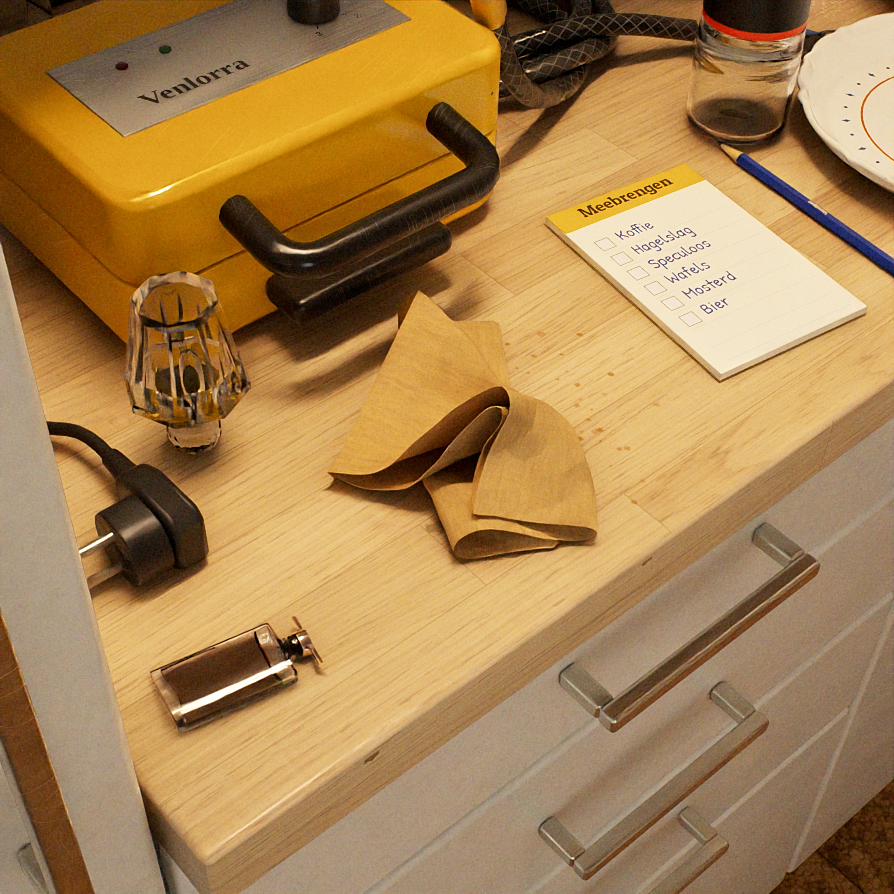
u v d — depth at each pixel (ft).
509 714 2.319
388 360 2.217
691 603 2.586
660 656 2.634
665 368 2.339
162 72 2.285
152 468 2.031
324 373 2.313
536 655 2.011
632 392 2.298
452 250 2.543
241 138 2.168
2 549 1.317
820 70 2.879
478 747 2.311
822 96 2.845
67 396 2.263
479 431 2.052
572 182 2.695
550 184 2.689
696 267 2.493
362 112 2.240
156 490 1.987
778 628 3.014
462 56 2.346
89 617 1.462
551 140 2.791
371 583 2.014
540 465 2.055
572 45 2.869
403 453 2.063
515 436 2.012
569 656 2.349
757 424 2.253
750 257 2.516
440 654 1.931
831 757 4.072
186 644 1.933
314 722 1.852
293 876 2.124
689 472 2.177
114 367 2.312
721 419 2.259
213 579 2.012
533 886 2.926
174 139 2.162
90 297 2.316
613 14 2.903
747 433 2.238
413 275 2.492
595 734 2.639
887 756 4.519
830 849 5.000
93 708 1.551
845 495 2.816
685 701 2.878
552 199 2.656
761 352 2.342
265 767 1.804
